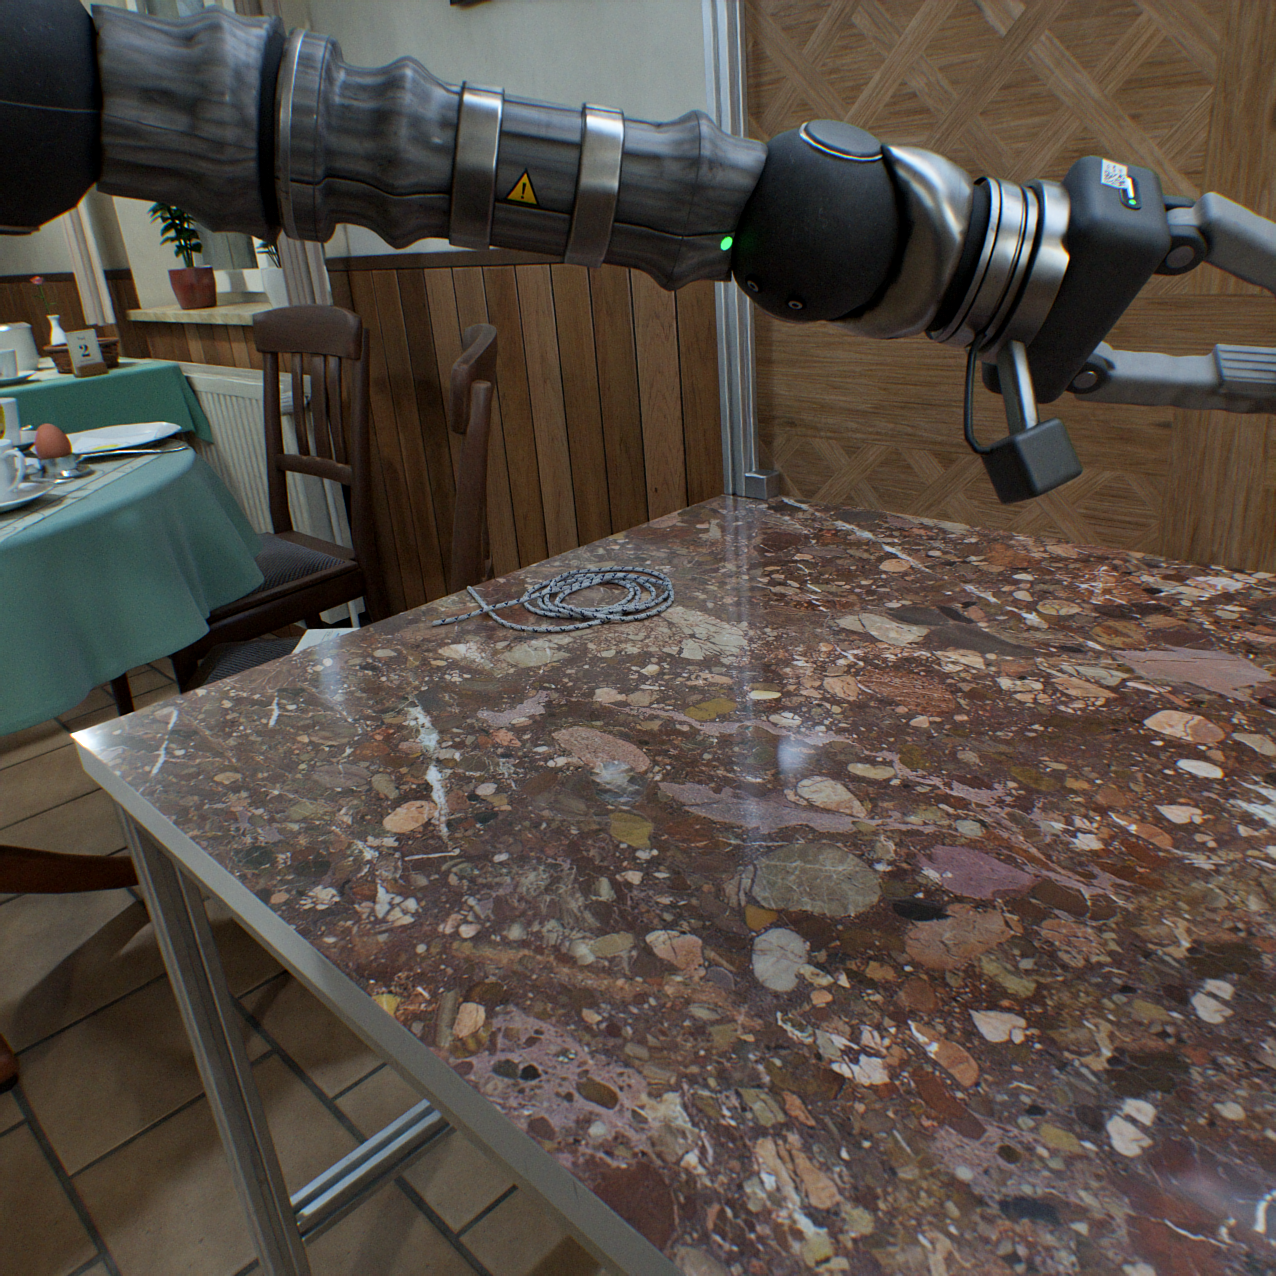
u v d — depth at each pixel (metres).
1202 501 0.838
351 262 2.221
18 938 1.697
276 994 1.519
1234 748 0.585
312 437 2.437
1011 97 0.843
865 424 1.044
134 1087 1.374
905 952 0.453
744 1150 0.366
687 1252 0.333
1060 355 0.409
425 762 0.649
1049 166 0.839
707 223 0.377
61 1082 1.393
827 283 0.384
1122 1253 0.320
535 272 1.809
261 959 1.596
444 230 0.380
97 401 2.570
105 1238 1.168
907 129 0.914
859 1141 0.366
